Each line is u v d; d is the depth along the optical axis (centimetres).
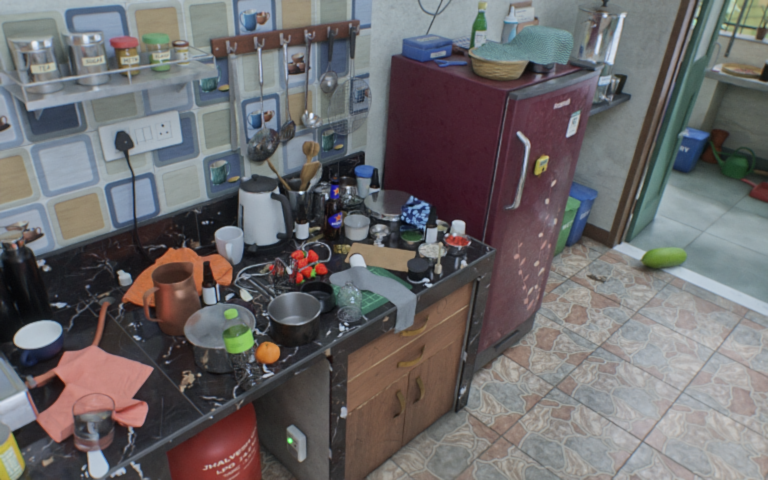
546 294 314.0
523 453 224.7
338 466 188.0
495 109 191.5
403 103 219.6
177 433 129.2
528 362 268.1
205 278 162.1
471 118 199.7
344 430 181.0
